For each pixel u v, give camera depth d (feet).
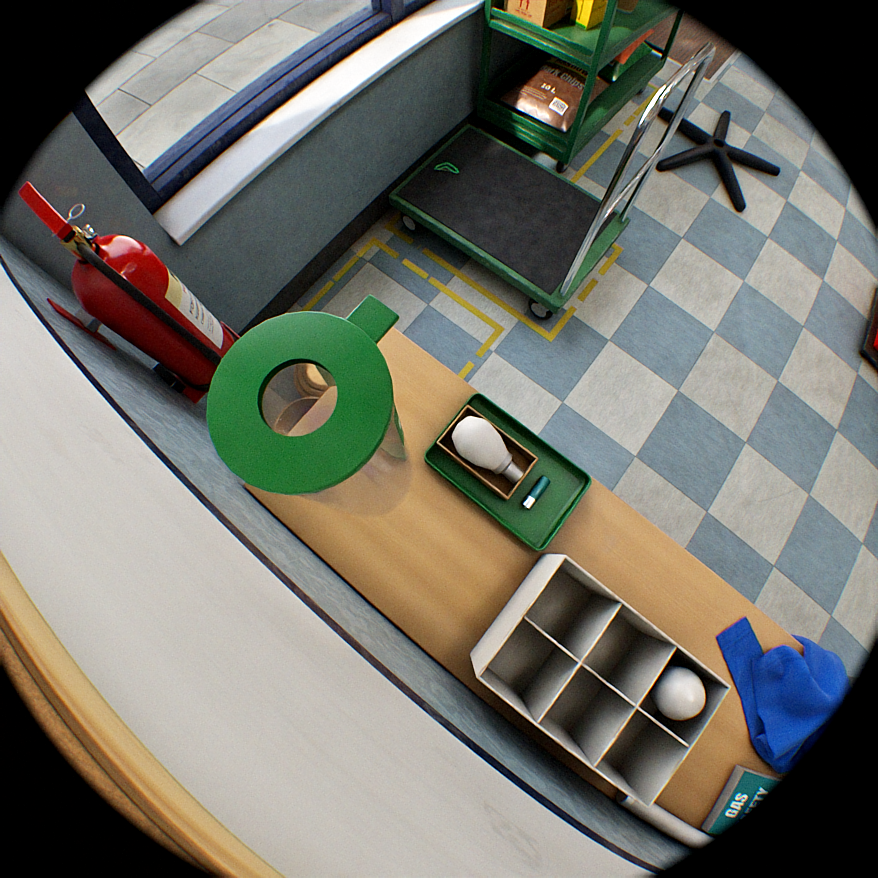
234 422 0.929
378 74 3.654
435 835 0.628
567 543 1.826
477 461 1.773
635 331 4.947
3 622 0.326
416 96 4.400
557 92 4.835
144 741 0.406
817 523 4.328
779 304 5.030
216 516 1.291
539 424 4.680
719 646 1.694
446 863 0.570
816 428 4.607
